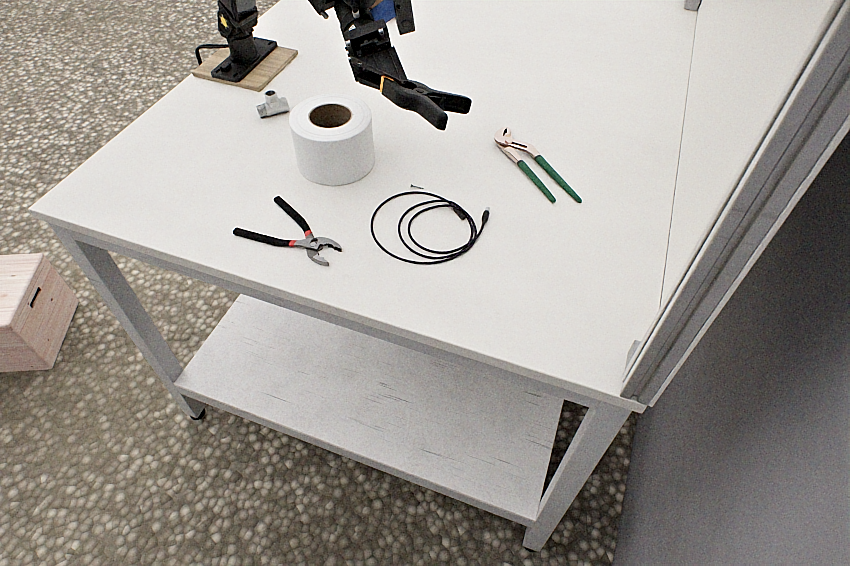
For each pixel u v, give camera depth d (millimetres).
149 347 1370
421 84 900
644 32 1464
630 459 1612
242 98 1255
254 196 1046
